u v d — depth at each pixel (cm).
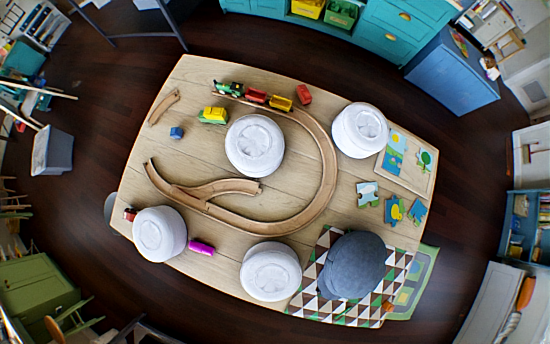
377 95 115.3
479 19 101.4
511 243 85.9
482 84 70.1
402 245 50.8
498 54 122.3
